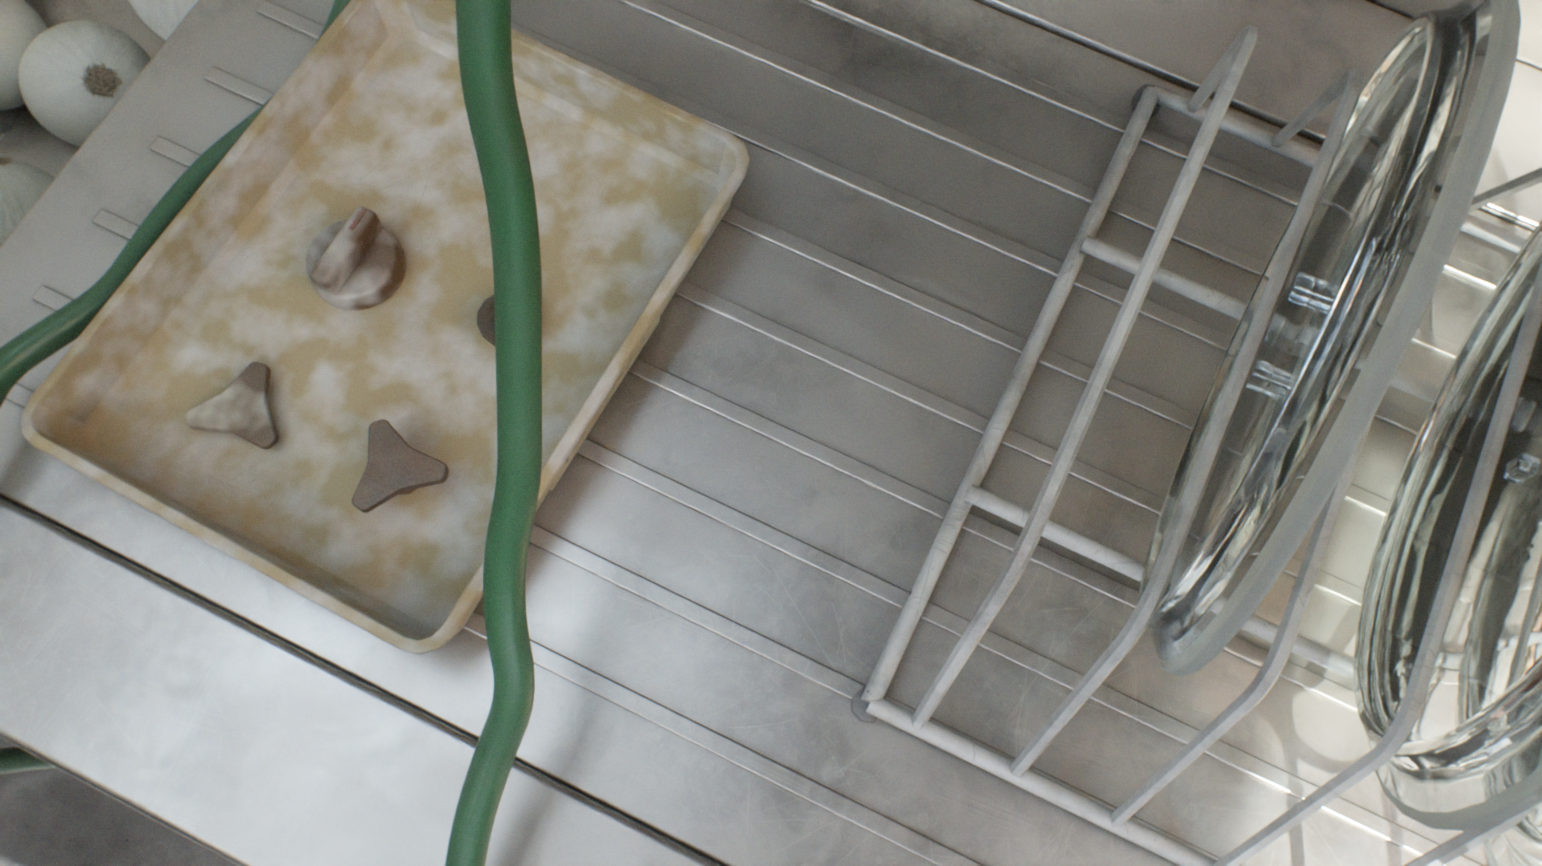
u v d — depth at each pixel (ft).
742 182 1.895
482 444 1.727
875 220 1.881
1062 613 1.692
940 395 1.791
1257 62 1.987
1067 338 1.828
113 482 1.587
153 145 1.869
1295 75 1.981
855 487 1.741
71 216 1.834
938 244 1.872
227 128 1.892
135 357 1.737
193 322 1.772
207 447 1.711
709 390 1.780
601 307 1.803
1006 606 1.693
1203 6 2.019
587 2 1.993
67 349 1.765
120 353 1.708
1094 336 1.831
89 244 1.820
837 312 1.829
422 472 1.649
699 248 1.740
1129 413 1.793
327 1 1.975
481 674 1.636
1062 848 1.591
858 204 1.889
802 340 1.803
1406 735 1.235
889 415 1.778
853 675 1.654
